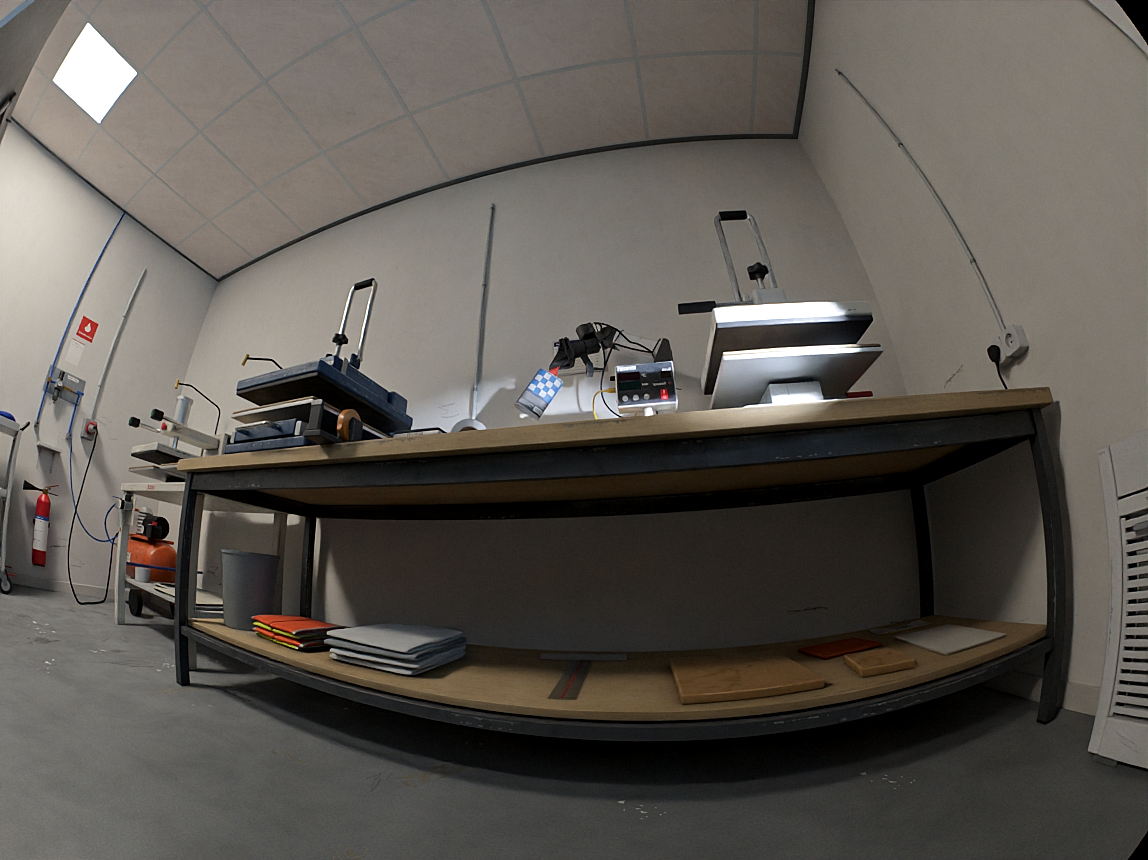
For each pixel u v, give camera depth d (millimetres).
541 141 2011
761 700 657
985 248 712
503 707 749
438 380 1865
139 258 2052
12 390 1124
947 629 755
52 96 646
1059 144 288
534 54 1486
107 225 1700
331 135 1812
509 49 1455
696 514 1426
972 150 612
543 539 1538
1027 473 660
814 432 722
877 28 725
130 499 1426
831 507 1300
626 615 1385
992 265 702
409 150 2008
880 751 628
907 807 384
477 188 2223
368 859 422
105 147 1252
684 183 1868
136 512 2084
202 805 404
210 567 1958
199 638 959
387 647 923
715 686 735
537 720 704
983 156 578
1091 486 412
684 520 1431
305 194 2197
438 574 1599
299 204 2269
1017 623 572
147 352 2228
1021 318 630
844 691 598
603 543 1480
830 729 839
